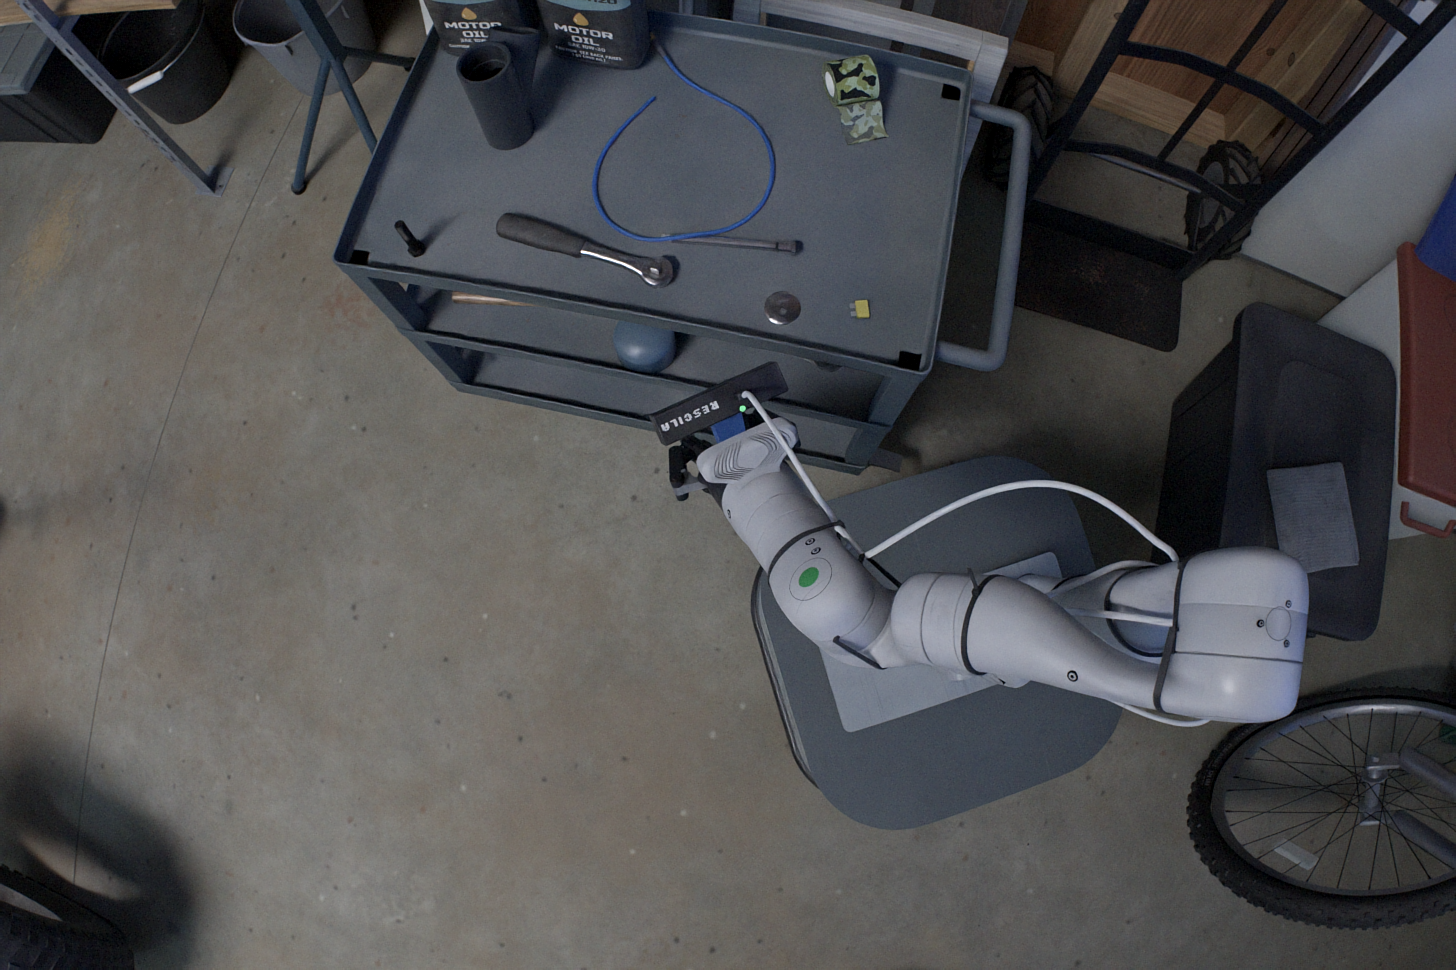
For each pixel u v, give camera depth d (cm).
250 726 148.2
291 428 158.3
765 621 123.6
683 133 100.0
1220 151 148.9
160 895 141.3
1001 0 159.6
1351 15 115.0
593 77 101.5
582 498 156.2
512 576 153.8
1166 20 147.9
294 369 160.4
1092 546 155.1
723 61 101.9
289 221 166.2
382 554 154.2
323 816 145.6
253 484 156.4
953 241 165.3
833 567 69.3
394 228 97.8
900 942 142.6
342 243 95.4
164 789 145.5
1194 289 164.4
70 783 144.8
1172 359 161.6
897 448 158.1
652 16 101.2
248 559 153.8
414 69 99.2
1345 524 118.8
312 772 147.0
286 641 151.2
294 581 153.2
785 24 149.1
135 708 148.2
